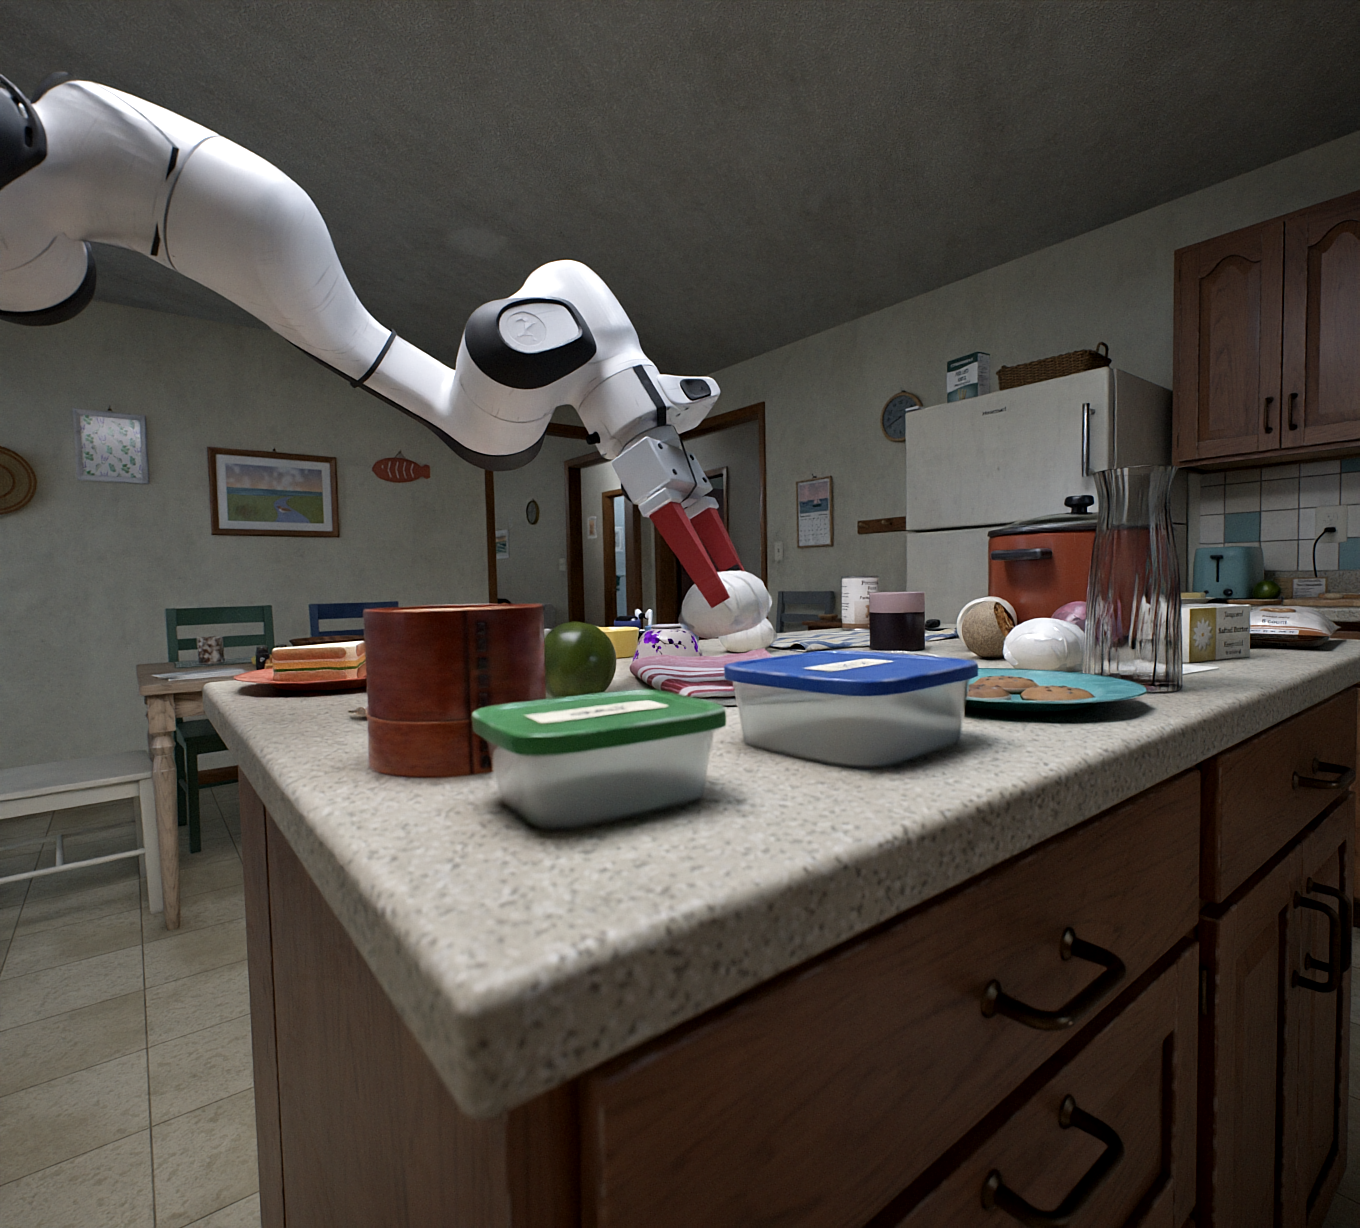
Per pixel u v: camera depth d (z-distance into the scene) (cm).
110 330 352.1
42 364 337.1
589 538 886.5
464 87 204.7
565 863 28.0
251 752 51.4
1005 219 287.1
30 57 189.9
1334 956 82.0
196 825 281.1
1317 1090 95.5
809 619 419.8
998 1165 42.6
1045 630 75.3
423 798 36.9
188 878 255.9
